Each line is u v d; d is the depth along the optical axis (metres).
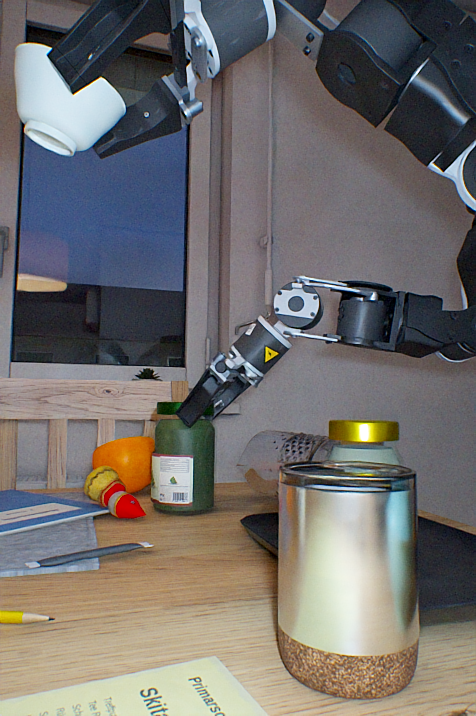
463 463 1.810
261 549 0.498
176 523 0.600
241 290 1.611
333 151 1.743
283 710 0.238
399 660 0.249
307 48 0.395
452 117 0.355
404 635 0.251
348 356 1.706
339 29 0.372
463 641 0.310
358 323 0.633
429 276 1.822
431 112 0.366
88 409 1.025
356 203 1.755
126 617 0.338
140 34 0.328
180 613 0.346
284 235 1.668
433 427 1.784
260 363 0.644
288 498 0.270
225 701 0.244
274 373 1.625
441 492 1.775
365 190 1.769
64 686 0.256
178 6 0.332
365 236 1.756
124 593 0.380
